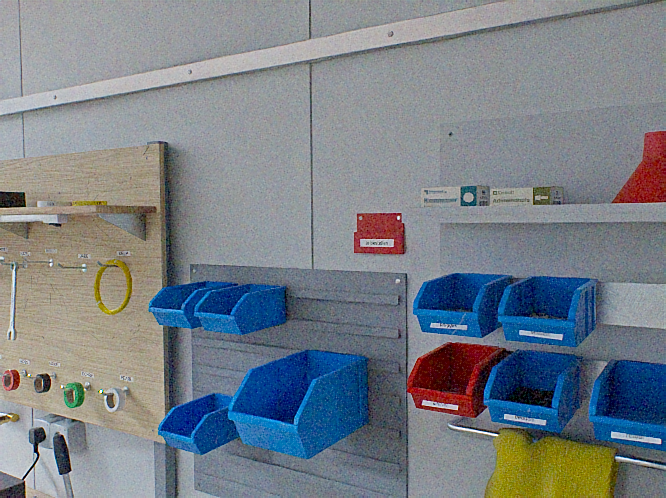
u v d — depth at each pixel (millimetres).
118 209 1326
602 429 810
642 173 823
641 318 911
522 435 949
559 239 978
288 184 1277
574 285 955
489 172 1034
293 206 1273
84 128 1629
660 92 906
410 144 1125
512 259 1019
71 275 1598
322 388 1047
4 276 1767
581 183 956
